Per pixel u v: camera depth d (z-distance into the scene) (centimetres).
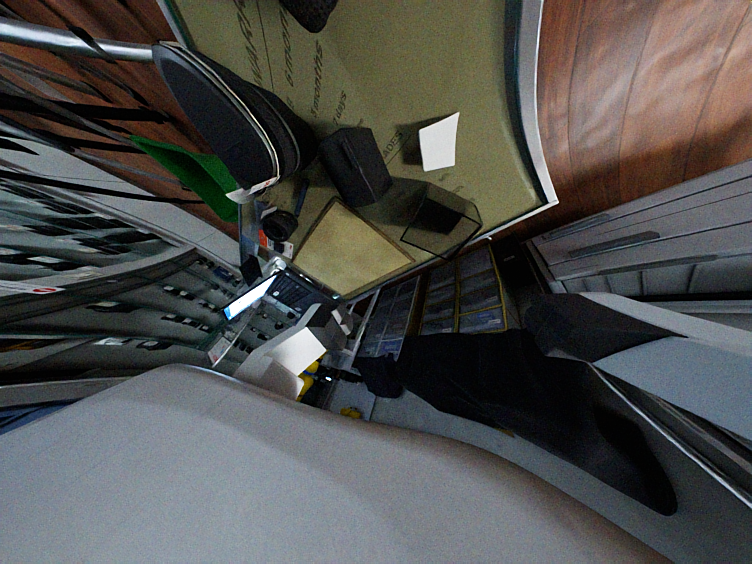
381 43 14.3
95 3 87.3
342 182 17.2
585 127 64.0
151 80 96.9
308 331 6.4
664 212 57.7
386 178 20.7
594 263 57.3
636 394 58.4
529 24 12.9
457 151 17.4
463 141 16.5
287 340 5.8
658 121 63.7
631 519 53.5
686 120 63.8
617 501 54.6
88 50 75.8
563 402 44.7
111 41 77.0
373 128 17.7
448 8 13.1
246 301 53.2
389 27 13.9
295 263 48.7
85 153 87.3
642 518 53.1
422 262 36.4
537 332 5.0
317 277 51.6
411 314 136.7
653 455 51.3
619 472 46.0
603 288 62.7
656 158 68.7
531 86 14.0
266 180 16.6
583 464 44.0
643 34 56.1
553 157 69.2
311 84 16.8
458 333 85.9
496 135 15.7
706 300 59.8
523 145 16.2
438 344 90.9
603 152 67.6
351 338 235.4
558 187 75.7
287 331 6.2
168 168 82.0
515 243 104.3
